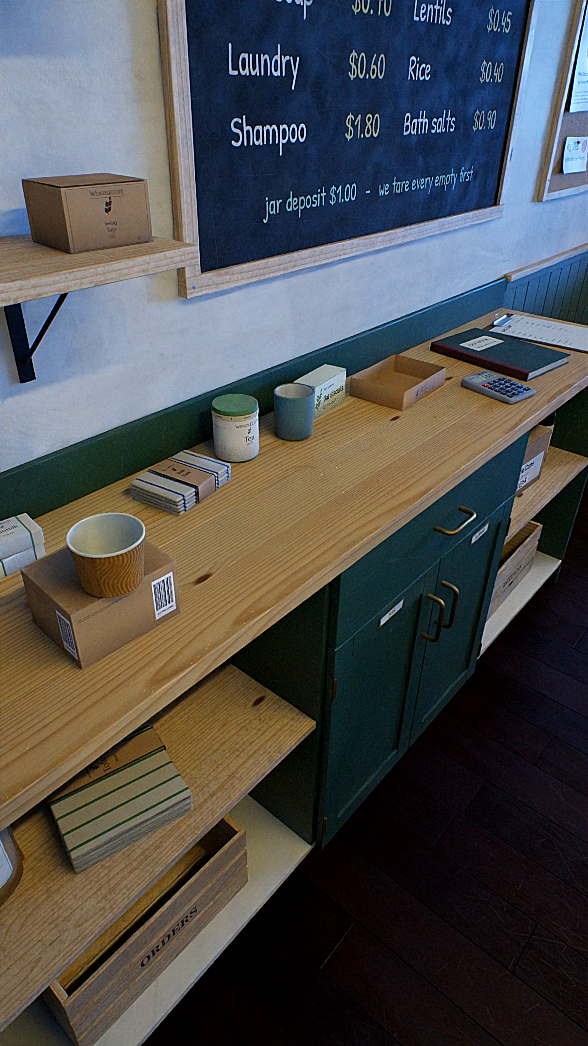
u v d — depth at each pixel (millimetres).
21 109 853
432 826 1634
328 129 1267
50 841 1045
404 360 1631
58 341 1013
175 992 1233
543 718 1920
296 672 1227
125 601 814
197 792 1122
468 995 1332
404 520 1136
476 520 1452
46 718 746
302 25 1129
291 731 1230
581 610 2320
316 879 1521
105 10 887
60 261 781
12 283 703
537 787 1730
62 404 1060
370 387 1486
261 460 1263
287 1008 1308
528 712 1938
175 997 1227
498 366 1662
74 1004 1057
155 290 1115
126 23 914
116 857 1026
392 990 1337
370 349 1655
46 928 938
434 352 1790
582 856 1577
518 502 1922
